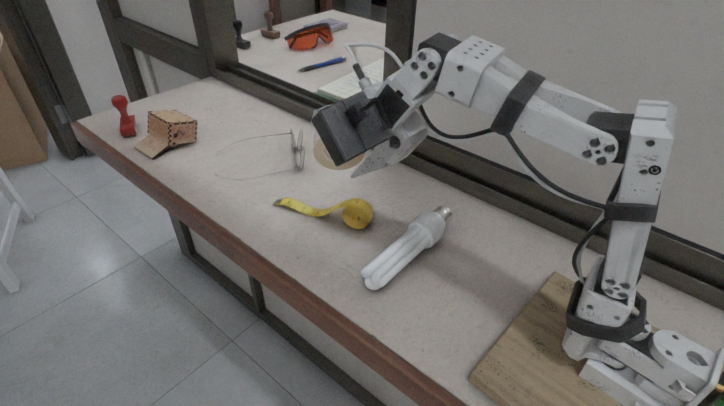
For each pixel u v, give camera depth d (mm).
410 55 618
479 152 622
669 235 504
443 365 428
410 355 435
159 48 1066
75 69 2090
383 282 486
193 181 656
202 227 594
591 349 393
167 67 1140
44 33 1923
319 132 325
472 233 583
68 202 2002
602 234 554
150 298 1585
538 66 511
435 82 356
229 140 754
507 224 600
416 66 324
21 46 1910
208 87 924
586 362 401
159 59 1093
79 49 2068
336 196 638
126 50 1213
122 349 1419
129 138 749
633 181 280
